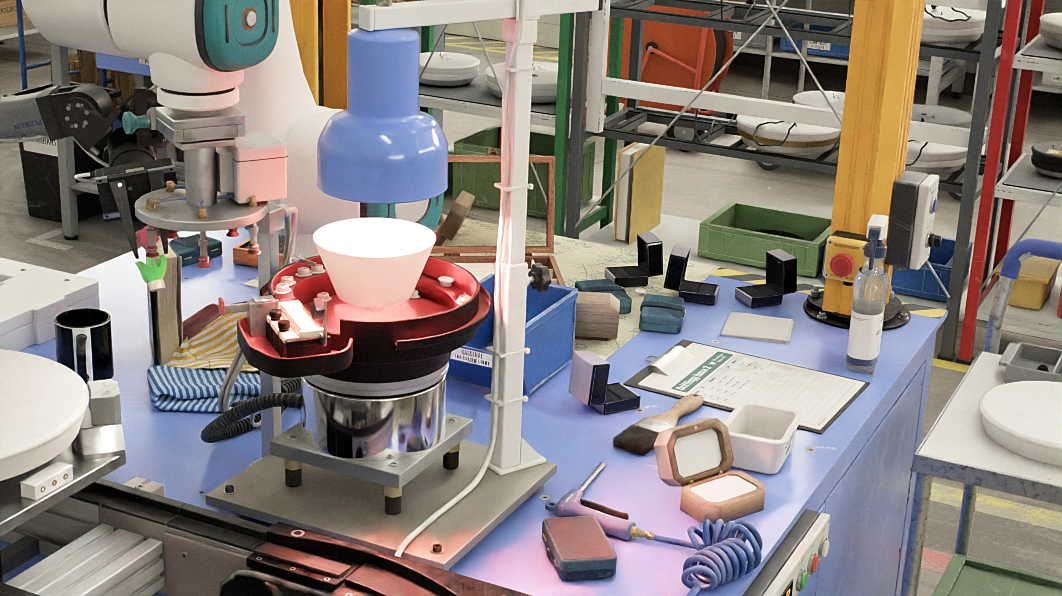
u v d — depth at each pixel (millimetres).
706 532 1961
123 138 2120
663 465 2115
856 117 2669
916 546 2440
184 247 2937
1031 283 4747
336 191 1818
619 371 2538
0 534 1702
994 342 2786
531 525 2046
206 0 1792
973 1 4546
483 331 2576
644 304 2736
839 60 8139
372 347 1884
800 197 6451
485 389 2450
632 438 2269
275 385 2127
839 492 2377
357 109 1815
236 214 1920
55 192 5723
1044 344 5009
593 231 5918
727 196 6423
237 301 2765
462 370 2453
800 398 2454
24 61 6178
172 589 1869
